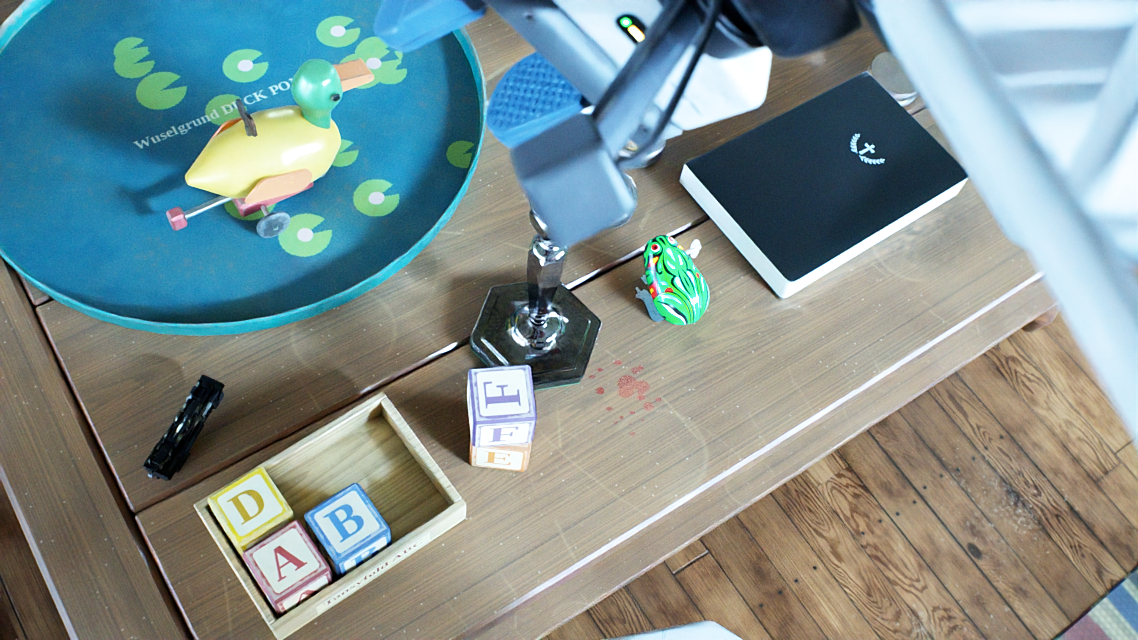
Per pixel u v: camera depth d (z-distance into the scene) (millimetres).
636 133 374
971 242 930
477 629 727
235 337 815
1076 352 1797
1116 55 193
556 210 272
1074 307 130
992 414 1721
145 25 954
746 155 917
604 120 283
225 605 715
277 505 703
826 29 304
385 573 737
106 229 845
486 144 930
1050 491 1663
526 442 746
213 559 729
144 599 711
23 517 730
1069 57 193
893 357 864
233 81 932
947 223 937
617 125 286
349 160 901
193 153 890
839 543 1587
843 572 1565
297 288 836
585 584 1316
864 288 894
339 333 825
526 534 761
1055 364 1781
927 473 1658
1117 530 1640
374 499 756
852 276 899
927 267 911
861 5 297
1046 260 137
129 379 789
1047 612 1563
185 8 969
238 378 798
